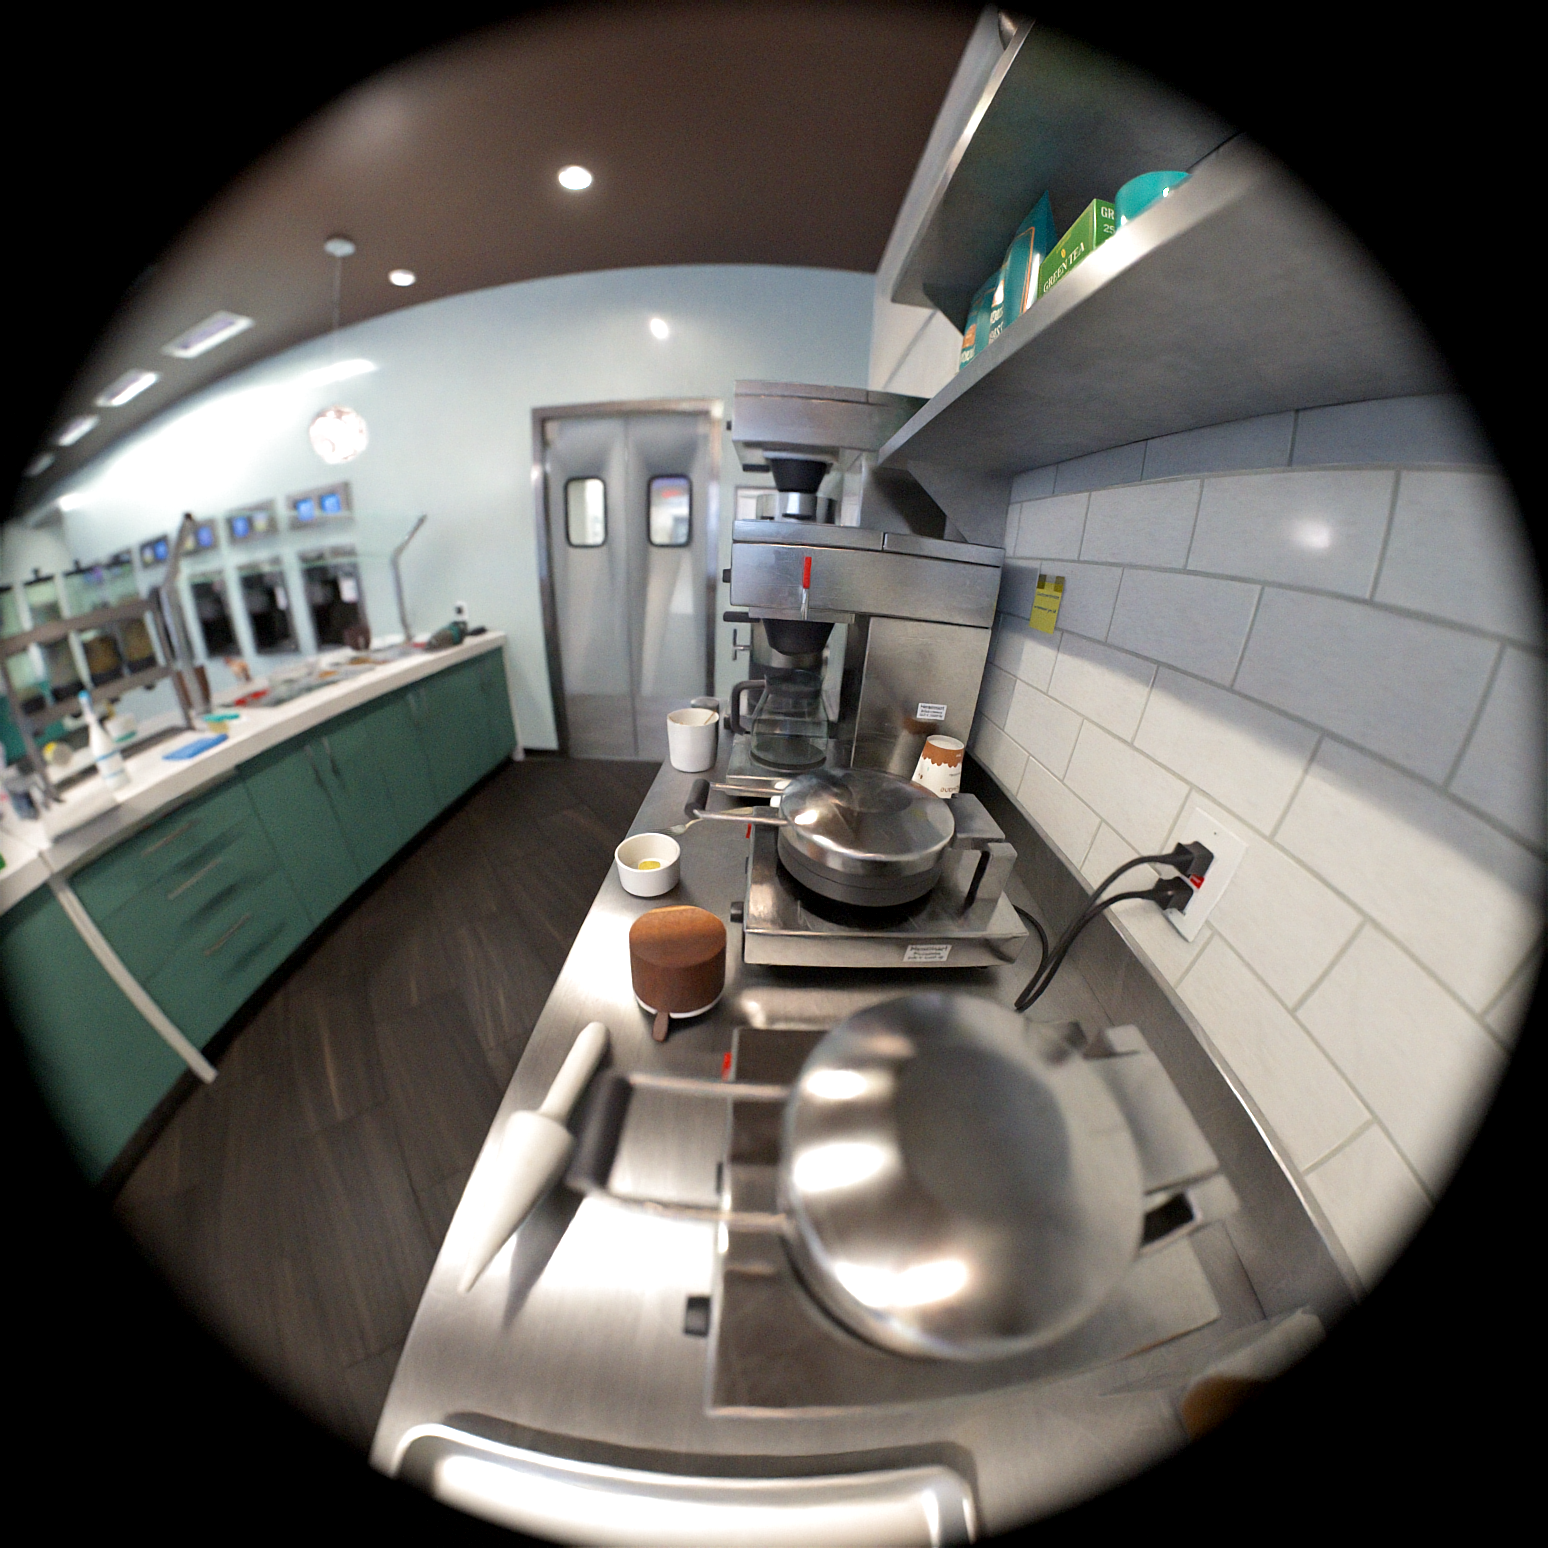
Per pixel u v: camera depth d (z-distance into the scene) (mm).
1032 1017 438
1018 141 256
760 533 638
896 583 664
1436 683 150
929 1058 234
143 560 2168
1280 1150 200
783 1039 346
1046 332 248
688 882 631
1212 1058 285
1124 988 413
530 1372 160
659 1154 311
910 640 703
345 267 1201
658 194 1188
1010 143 262
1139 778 448
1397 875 173
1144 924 418
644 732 2946
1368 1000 177
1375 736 195
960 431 526
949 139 674
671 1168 302
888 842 456
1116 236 153
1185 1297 146
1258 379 203
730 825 769
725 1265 198
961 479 737
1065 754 595
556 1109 304
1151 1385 115
